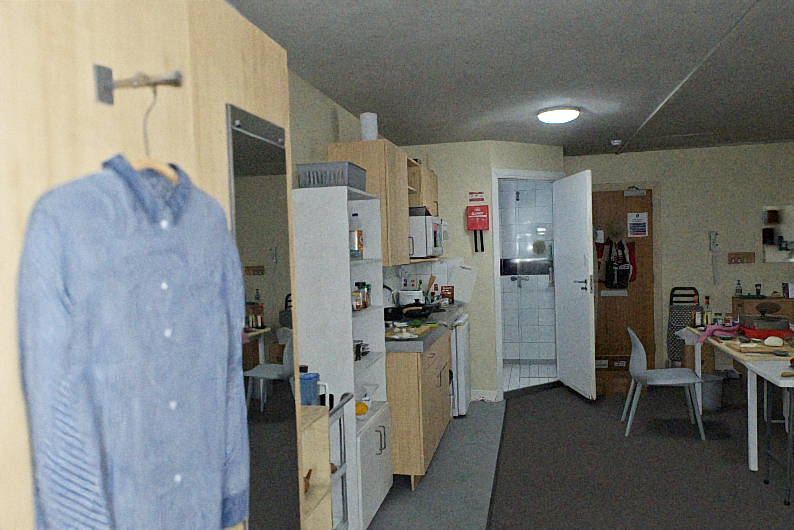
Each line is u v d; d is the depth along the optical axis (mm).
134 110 1009
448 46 2917
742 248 6395
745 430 4557
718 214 6432
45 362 698
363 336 3590
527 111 4411
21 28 788
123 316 831
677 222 6524
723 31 2834
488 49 2982
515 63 3228
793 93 4125
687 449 4189
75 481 731
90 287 772
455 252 5672
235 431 1138
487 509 3344
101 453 794
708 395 5088
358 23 2581
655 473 3778
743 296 6205
